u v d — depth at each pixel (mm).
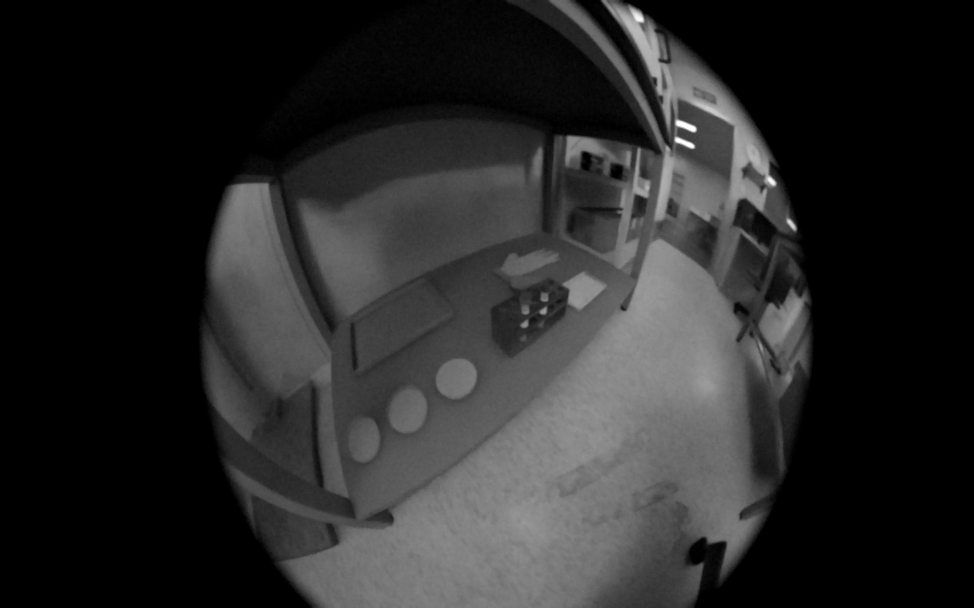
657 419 431
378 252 513
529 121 521
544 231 969
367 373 362
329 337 441
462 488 353
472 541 268
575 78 179
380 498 197
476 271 649
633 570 164
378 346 415
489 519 307
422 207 544
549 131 598
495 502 335
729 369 495
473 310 508
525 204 833
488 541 270
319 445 336
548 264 691
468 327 465
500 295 552
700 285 1132
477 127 480
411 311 504
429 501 322
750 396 345
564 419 471
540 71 179
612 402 493
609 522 273
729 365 511
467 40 84
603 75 136
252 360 207
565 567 216
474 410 326
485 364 393
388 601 108
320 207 290
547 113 450
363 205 397
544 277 624
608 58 65
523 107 413
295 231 254
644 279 1022
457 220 663
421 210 547
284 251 222
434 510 308
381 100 184
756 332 400
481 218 727
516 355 409
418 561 213
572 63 130
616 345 643
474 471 383
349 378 347
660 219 1622
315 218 293
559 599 159
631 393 506
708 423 365
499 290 569
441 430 297
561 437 438
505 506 328
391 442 269
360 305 544
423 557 223
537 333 446
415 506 307
